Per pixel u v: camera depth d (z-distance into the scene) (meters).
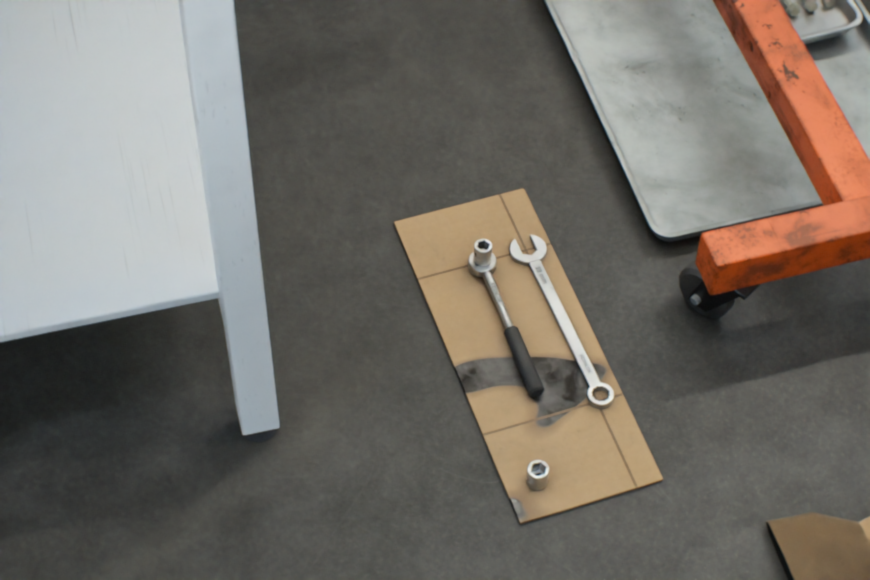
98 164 1.886
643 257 2.106
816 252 1.940
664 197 2.157
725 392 1.990
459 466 1.931
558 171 2.186
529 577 1.849
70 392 1.988
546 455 1.934
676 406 1.978
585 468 1.924
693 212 2.143
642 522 1.889
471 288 2.071
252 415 1.903
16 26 2.014
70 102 1.941
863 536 1.857
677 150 2.203
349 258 2.103
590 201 2.157
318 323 2.046
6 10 2.031
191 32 1.429
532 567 1.856
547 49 2.314
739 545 1.871
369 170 2.186
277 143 2.213
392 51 2.310
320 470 1.928
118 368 2.008
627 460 1.930
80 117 1.927
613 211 2.148
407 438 1.953
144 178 1.873
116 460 1.934
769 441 1.950
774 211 2.113
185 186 1.867
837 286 2.081
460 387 1.994
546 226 2.134
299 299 2.067
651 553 1.866
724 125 2.229
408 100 2.257
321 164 2.192
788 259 1.935
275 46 2.316
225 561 1.860
